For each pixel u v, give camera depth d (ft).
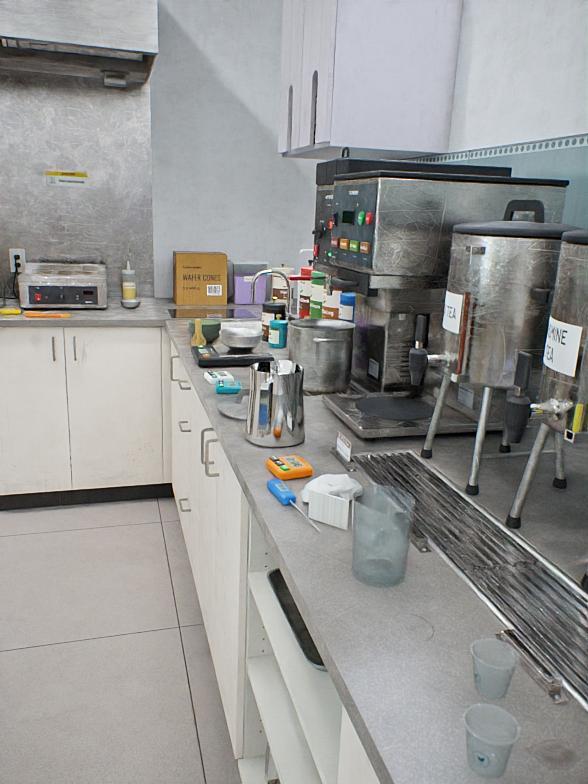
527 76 6.335
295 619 4.334
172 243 11.774
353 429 5.004
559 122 5.914
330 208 5.835
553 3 5.956
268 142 11.747
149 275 11.804
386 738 2.179
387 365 5.977
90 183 11.152
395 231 4.499
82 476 10.127
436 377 5.707
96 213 11.300
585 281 2.956
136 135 11.142
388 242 4.507
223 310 10.750
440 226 4.576
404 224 4.503
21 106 10.595
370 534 3.529
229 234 11.995
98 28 8.534
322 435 5.036
